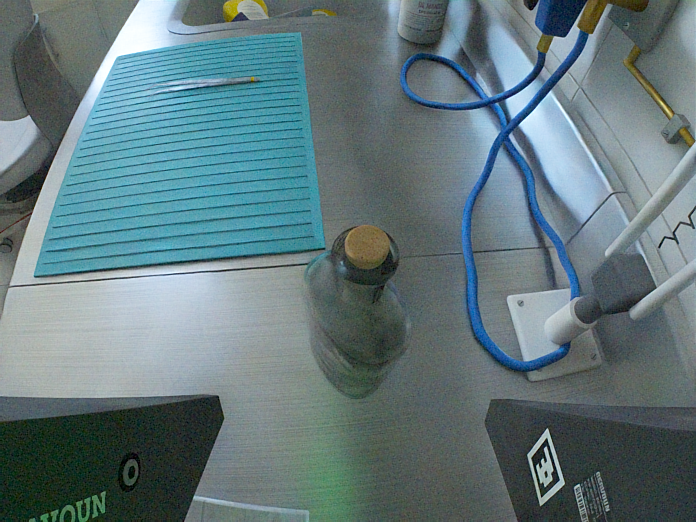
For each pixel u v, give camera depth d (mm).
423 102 447
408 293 331
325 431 274
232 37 533
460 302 328
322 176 392
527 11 403
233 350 302
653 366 244
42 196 375
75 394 274
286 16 582
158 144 407
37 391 272
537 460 78
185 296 323
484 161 414
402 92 469
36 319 304
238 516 228
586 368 293
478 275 342
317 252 348
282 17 579
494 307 327
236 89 456
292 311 320
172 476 82
